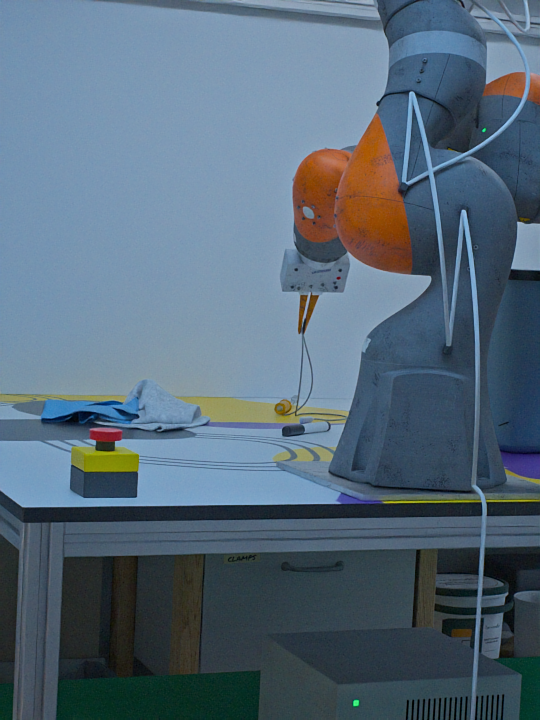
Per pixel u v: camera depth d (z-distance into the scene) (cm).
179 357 329.3
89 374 322.9
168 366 328.6
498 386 261.2
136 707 304.2
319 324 339.7
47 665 190.7
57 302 319.4
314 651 286.7
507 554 432.5
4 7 311.0
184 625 345.9
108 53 319.0
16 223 315.2
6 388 317.1
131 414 278.0
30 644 189.7
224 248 330.8
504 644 403.8
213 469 226.1
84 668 375.2
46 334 319.1
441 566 430.0
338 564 356.1
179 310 328.5
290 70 332.8
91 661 383.7
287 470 227.4
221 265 330.9
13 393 317.7
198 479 215.8
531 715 312.1
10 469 216.4
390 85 222.3
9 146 313.5
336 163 260.7
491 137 216.6
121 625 392.5
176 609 348.8
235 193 330.7
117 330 324.2
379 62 339.7
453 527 208.6
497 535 211.0
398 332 215.7
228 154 329.5
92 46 317.7
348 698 266.6
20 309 316.9
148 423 275.7
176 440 257.0
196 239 328.5
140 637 389.6
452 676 274.4
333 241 269.0
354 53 337.5
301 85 333.9
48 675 190.8
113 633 395.4
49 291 318.6
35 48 313.7
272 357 336.5
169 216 326.1
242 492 206.4
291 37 332.3
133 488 197.5
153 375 327.6
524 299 257.6
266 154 332.4
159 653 374.9
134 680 322.8
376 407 215.8
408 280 346.2
